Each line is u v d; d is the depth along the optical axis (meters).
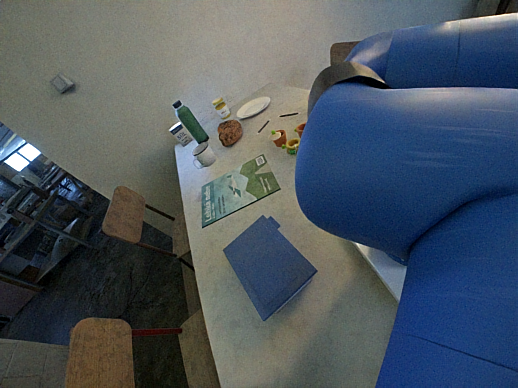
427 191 0.060
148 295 1.414
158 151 1.119
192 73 0.950
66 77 0.689
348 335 0.271
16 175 8.923
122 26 0.693
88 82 0.756
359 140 0.073
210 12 0.812
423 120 0.061
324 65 1.258
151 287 1.453
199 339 0.627
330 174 0.082
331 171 0.081
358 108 0.078
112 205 0.752
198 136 0.917
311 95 0.127
